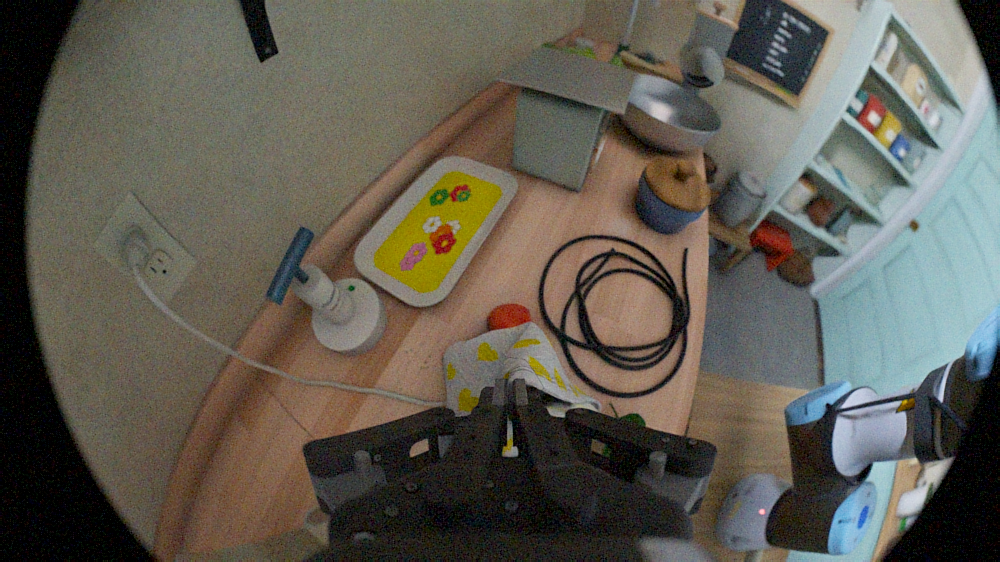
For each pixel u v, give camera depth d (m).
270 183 0.254
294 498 0.174
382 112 0.389
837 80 0.656
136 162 0.089
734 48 0.921
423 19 0.367
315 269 0.252
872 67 0.434
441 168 0.526
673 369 0.319
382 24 0.305
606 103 0.357
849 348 0.837
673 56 1.120
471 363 0.267
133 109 0.071
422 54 0.408
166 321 0.138
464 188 0.502
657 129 0.534
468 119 0.610
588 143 0.427
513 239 0.443
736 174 1.243
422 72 0.430
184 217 0.155
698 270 0.422
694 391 0.316
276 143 0.244
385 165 0.446
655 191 0.416
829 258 1.196
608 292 0.394
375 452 0.062
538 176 0.523
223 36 0.130
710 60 0.528
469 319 0.360
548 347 0.233
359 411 0.269
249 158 0.217
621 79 0.422
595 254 0.434
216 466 0.154
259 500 0.152
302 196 0.308
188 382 0.159
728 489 0.214
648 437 0.070
